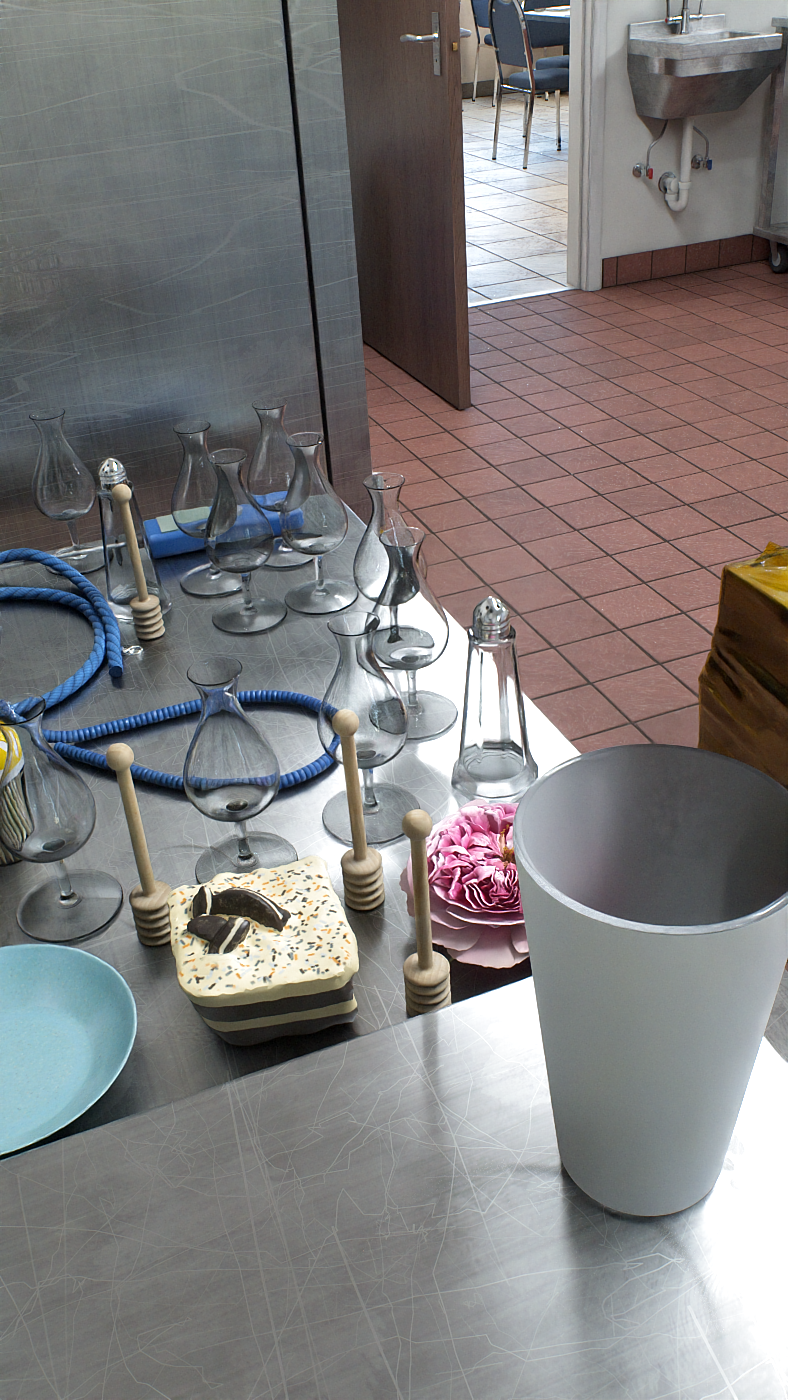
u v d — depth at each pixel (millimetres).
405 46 3483
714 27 4507
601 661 2504
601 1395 374
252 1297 408
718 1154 412
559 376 4008
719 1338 386
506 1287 405
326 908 546
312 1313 402
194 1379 386
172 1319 403
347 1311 402
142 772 702
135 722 750
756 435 3475
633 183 4705
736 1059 375
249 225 1014
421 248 3740
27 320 986
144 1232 431
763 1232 416
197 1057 532
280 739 734
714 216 4903
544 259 5321
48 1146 464
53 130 927
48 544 1083
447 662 797
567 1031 379
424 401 3888
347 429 1139
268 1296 408
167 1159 456
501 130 8410
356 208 4178
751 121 4762
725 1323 390
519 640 2595
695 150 4734
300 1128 464
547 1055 407
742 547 2894
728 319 4421
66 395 1026
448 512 3167
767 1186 431
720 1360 381
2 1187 450
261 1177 447
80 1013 550
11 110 910
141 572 827
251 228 1016
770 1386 373
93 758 717
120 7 904
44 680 809
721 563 2836
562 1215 426
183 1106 476
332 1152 454
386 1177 443
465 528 3077
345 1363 387
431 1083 478
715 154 4773
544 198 6408
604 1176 414
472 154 7672
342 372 1110
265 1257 420
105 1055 525
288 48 969
